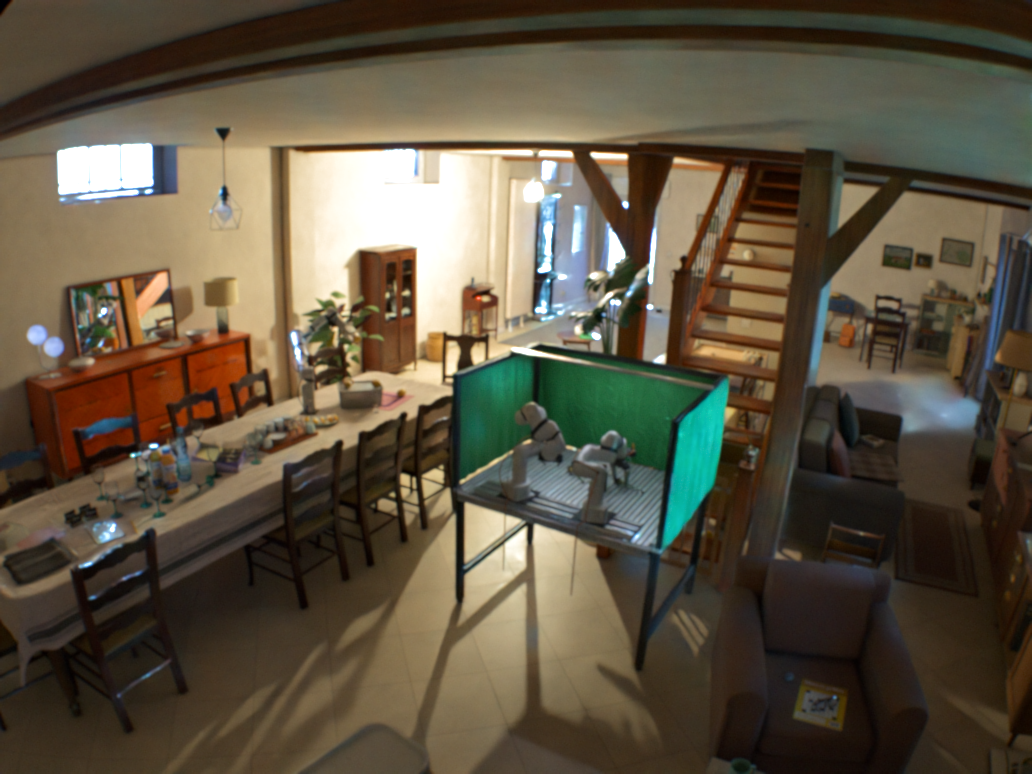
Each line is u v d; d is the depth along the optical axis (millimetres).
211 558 3449
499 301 10645
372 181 7759
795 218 6433
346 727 3048
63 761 2533
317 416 4853
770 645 2989
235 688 3221
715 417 3697
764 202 6392
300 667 3429
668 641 3779
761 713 2505
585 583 4334
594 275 5105
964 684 3285
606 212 5208
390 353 8204
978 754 2759
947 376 9628
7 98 1402
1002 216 8516
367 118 3158
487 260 10332
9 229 4246
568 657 3634
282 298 6925
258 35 984
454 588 4227
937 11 560
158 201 5394
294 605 3949
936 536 4917
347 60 1047
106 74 1211
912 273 10867
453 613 3979
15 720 2683
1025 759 2533
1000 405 6194
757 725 2523
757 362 6076
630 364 4117
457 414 3696
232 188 6063
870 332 11488
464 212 9543
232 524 3543
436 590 4197
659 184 4949
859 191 10951
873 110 1678
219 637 3594
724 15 695
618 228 5196
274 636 3655
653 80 1623
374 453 4275
